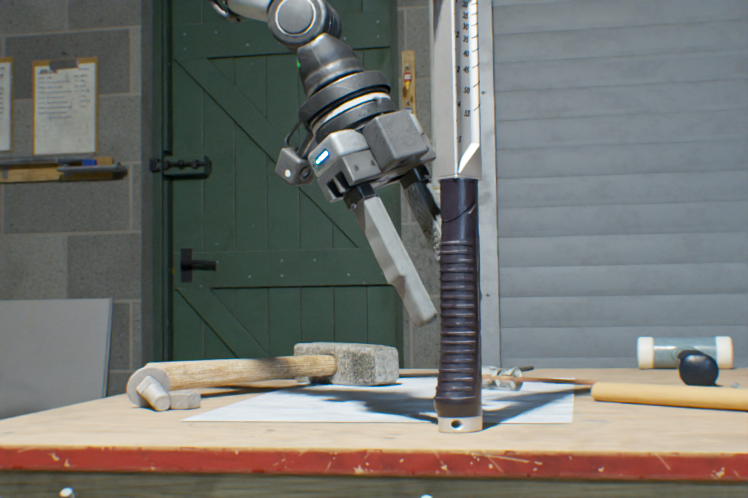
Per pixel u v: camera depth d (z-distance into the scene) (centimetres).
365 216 73.9
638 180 303.2
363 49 344.3
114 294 336.4
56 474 70.6
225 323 344.8
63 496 63.5
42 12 347.7
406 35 324.2
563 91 310.0
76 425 79.9
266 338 344.0
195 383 98.8
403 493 66.1
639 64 306.2
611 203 304.4
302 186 342.9
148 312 339.9
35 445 69.8
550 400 92.2
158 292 343.1
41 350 332.7
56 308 335.1
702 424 74.3
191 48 353.3
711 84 302.1
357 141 73.9
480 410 72.6
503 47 315.0
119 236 337.4
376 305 337.8
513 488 64.9
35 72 345.5
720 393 82.3
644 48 307.1
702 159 300.2
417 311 72.7
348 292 339.8
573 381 97.0
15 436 73.8
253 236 347.1
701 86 302.5
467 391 71.8
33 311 336.4
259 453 66.9
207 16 355.3
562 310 304.0
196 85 354.4
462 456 64.5
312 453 66.2
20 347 334.3
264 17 79.2
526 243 307.2
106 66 342.2
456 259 72.7
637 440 66.7
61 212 341.7
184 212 352.2
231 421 80.9
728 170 299.0
